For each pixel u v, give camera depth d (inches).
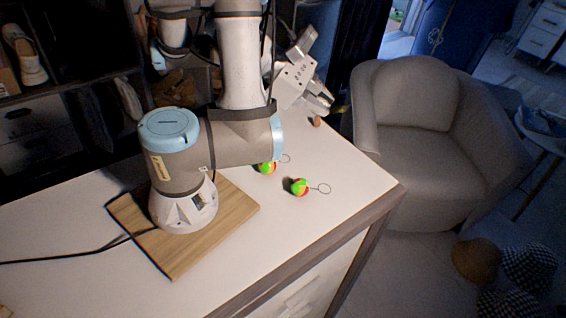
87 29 61.00
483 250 63.46
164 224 21.91
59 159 58.97
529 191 84.23
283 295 25.51
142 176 26.70
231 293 20.55
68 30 53.08
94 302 19.33
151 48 23.23
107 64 57.15
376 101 70.03
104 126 59.98
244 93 19.02
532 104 116.52
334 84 105.70
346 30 90.12
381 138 67.44
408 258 66.69
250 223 24.44
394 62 68.18
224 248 22.75
